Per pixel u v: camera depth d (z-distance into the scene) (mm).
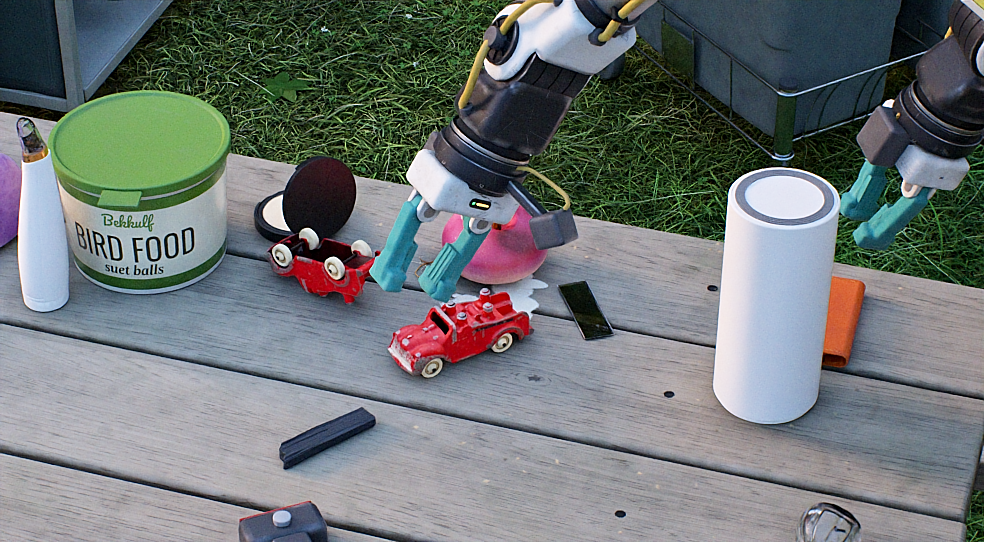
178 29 3697
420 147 3398
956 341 1872
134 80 3584
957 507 1713
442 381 1837
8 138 2127
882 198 3296
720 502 1720
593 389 1827
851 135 3407
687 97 3535
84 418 1806
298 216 1958
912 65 3364
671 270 1953
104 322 1904
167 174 1875
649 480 1741
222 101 3541
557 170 3380
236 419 1803
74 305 1923
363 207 2032
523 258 1909
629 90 3553
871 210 1833
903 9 3336
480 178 1658
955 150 1739
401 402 1824
